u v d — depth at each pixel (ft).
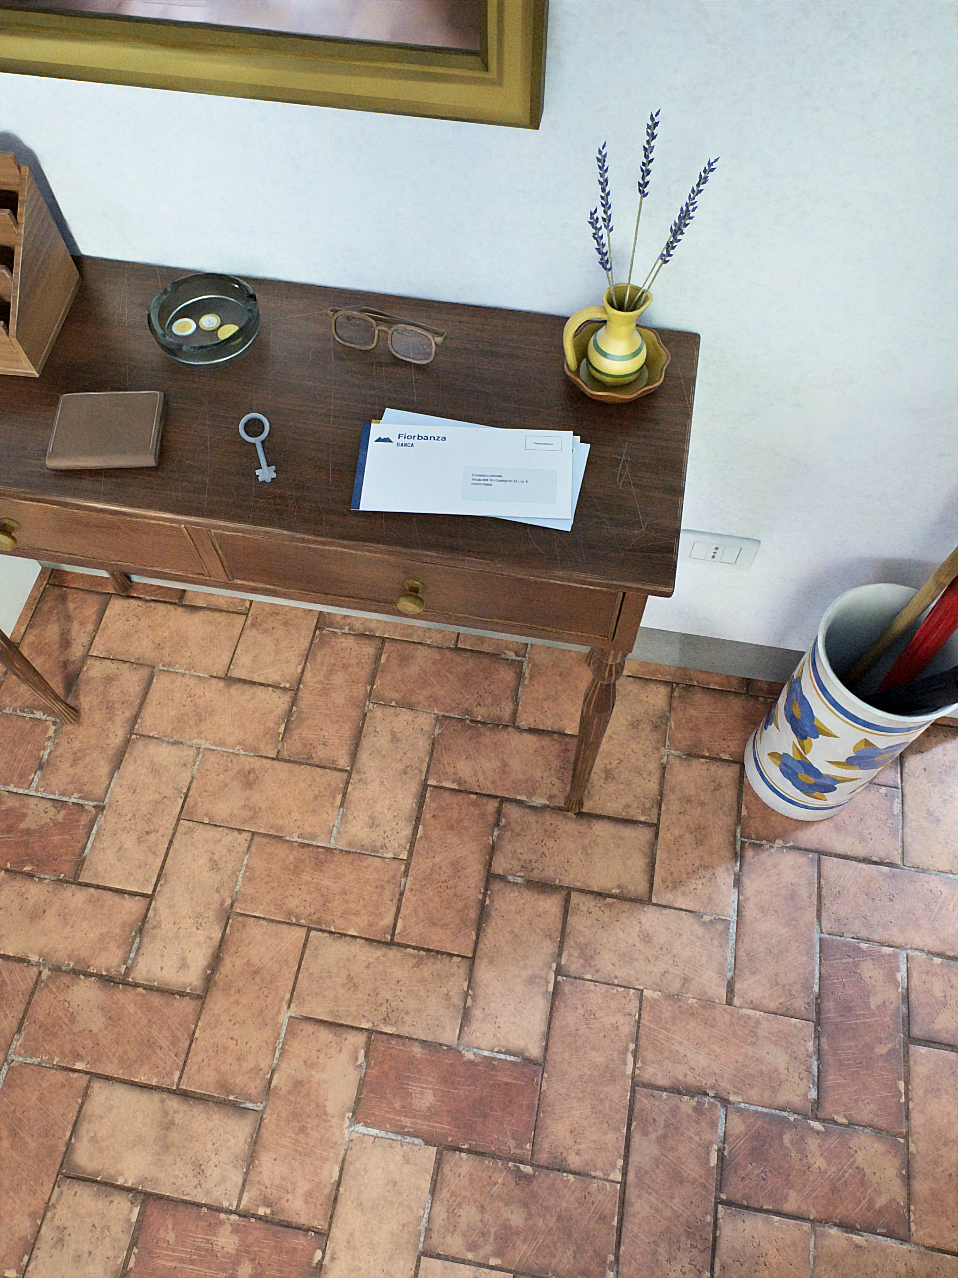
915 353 3.454
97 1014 4.999
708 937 5.145
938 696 4.004
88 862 5.367
